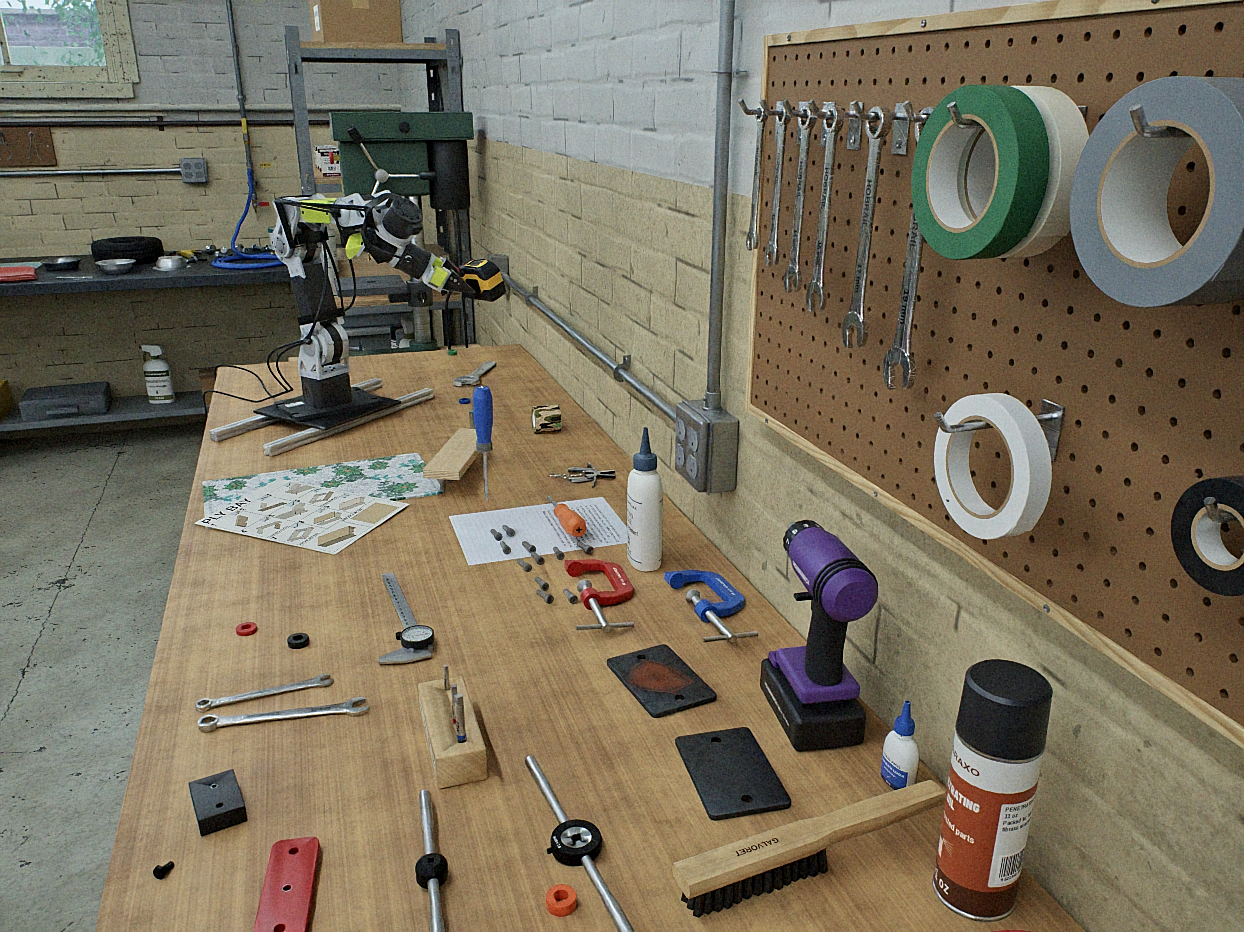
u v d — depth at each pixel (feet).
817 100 3.197
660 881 2.673
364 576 4.361
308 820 2.896
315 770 3.110
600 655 3.750
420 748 3.215
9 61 13.479
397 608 4.059
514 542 4.692
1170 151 1.785
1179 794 2.201
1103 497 2.210
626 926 2.481
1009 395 2.276
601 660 3.717
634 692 3.485
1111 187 1.798
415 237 9.118
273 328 15.588
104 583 10.554
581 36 5.830
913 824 2.884
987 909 2.530
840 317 3.209
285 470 5.552
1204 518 1.843
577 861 2.717
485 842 2.812
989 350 2.525
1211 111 1.567
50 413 13.844
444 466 5.181
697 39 4.243
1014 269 2.404
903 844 2.807
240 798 2.899
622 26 5.131
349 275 10.446
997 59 2.379
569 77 6.164
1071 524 2.315
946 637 2.982
